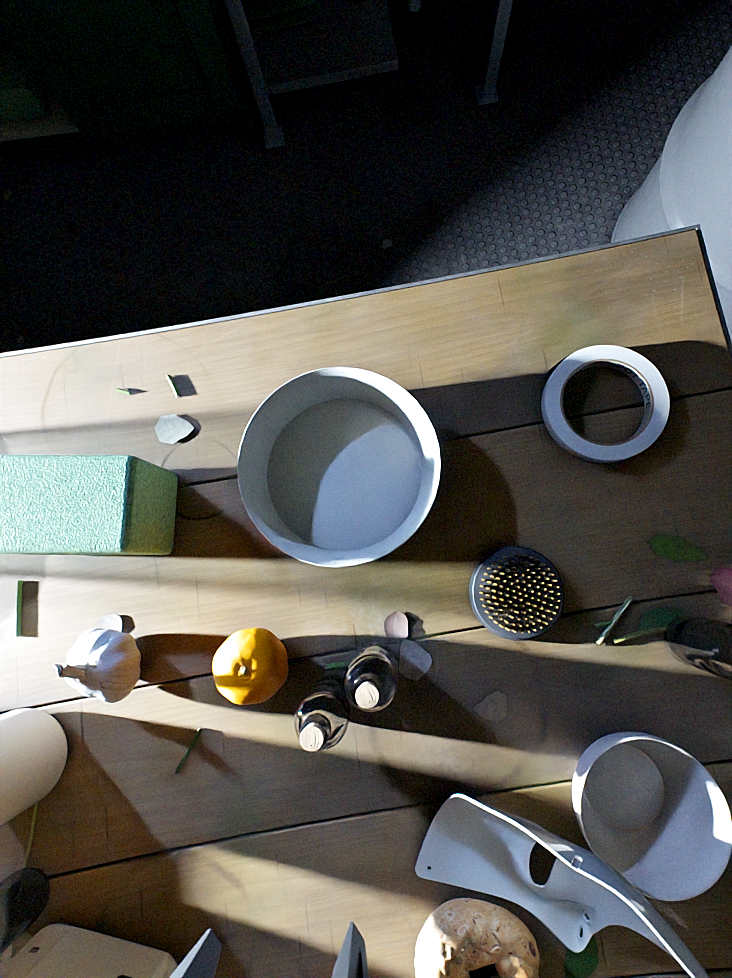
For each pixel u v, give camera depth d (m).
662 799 0.394
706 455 0.434
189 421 0.459
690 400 0.442
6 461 0.378
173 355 0.469
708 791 0.363
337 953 0.392
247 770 0.413
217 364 0.466
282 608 0.431
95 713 0.425
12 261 1.499
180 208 1.503
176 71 1.307
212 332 0.471
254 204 1.495
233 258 1.473
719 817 0.357
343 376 0.420
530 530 0.431
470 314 0.462
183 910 0.401
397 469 0.440
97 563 0.444
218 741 0.417
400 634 0.422
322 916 0.396
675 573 0.421
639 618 0.417
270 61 1.366
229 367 0.465
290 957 0.393
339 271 1.453
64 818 0.414
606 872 0.300
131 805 0.413
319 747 0.316
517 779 0.403
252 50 1.271
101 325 1.460
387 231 1.464
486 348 0.457
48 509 0.372
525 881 0.370
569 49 1.518
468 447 0.444
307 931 0.395
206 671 0.426
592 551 0.426
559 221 1.444
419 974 0.369
